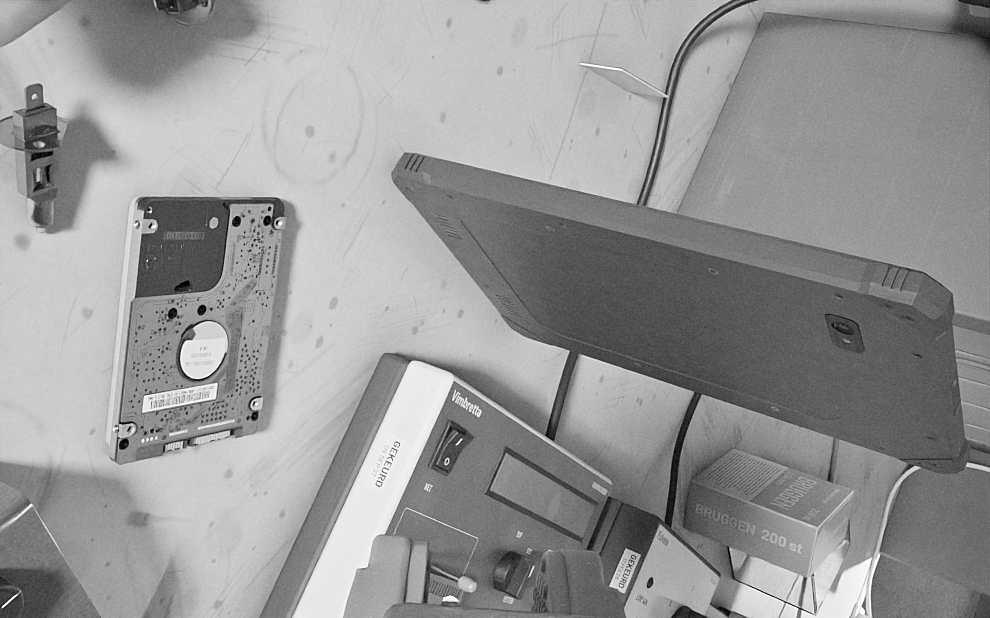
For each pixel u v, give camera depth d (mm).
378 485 496
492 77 551
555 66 595
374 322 523
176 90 397
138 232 390
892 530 1606
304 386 494
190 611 471
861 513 1461
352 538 492
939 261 670
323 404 508
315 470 515
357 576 195
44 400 385
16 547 345
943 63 721
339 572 488
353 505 498
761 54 785
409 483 494
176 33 391
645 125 695
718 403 924
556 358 677
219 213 416
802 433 1146
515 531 587
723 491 899
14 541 344
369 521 491
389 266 522
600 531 715
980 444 1584
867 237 696
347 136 476
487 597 580
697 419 894
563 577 201
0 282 360
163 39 387
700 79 743
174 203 397
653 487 855
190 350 421
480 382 613
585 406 725
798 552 869
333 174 475
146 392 410
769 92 769
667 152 730
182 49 395
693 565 775
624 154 682
